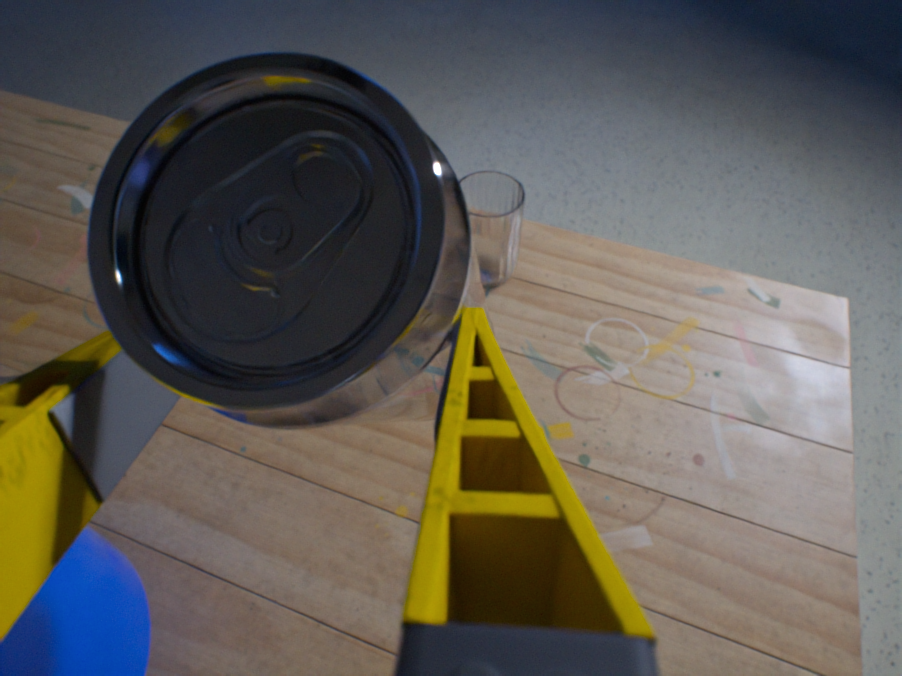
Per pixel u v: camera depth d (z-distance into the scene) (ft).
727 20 8.149
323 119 0.315
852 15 8.180
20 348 1.771
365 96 0.299
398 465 1.534
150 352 0.293
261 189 0.310
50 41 7.929
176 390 0.289
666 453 1.548
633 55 7.608
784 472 1.513
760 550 1.395
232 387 0.287
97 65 7.556
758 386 1.670
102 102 7.042
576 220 5.724
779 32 7.928
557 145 6.455
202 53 7.728
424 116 6.811
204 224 0.316
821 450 1.549
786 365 1.713
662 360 1.727
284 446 1.569
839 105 6.874
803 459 1.534
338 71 0.303
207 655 1.269
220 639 1.288
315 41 7.898
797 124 6.657
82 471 0.305
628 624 0.166
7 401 0.294
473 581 0.231
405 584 1.355
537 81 7.247
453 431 0.249
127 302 0.301
